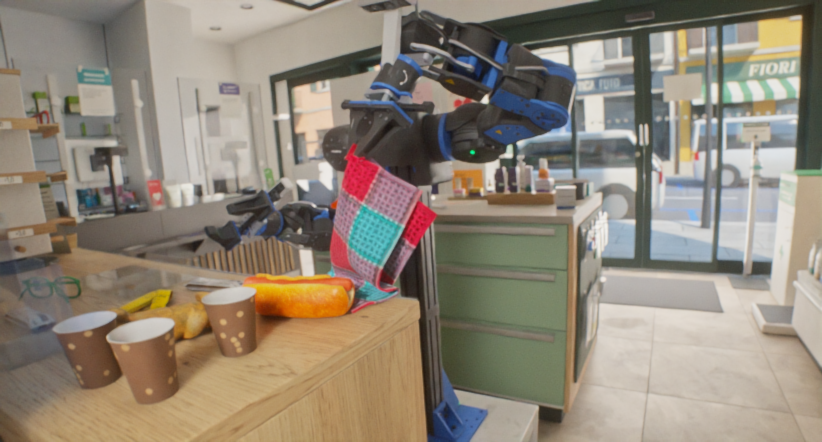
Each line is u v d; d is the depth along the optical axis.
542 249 1.541
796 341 2.078
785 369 1.833
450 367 1.859
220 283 0.648
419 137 0.811
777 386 1.711
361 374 0.458
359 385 0.456
